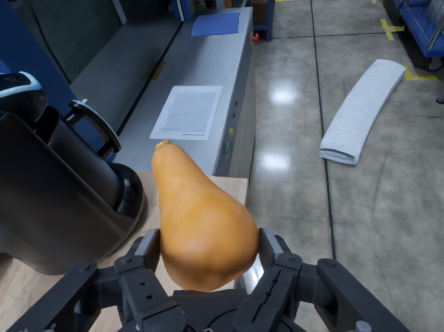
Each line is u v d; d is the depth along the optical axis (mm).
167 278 348
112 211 332
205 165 618
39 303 97
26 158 230
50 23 973
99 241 330
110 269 129
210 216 151
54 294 102
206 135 680
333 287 112
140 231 397
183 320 80
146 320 80
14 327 86
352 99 1667
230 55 921
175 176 180
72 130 305
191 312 95
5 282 375
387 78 1747
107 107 822
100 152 388
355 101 1650
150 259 145
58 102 494
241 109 987
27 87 238
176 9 1134
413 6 2139
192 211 155
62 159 281
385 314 94
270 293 97
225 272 148
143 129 731
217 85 817
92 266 122
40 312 93
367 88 1714
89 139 580
